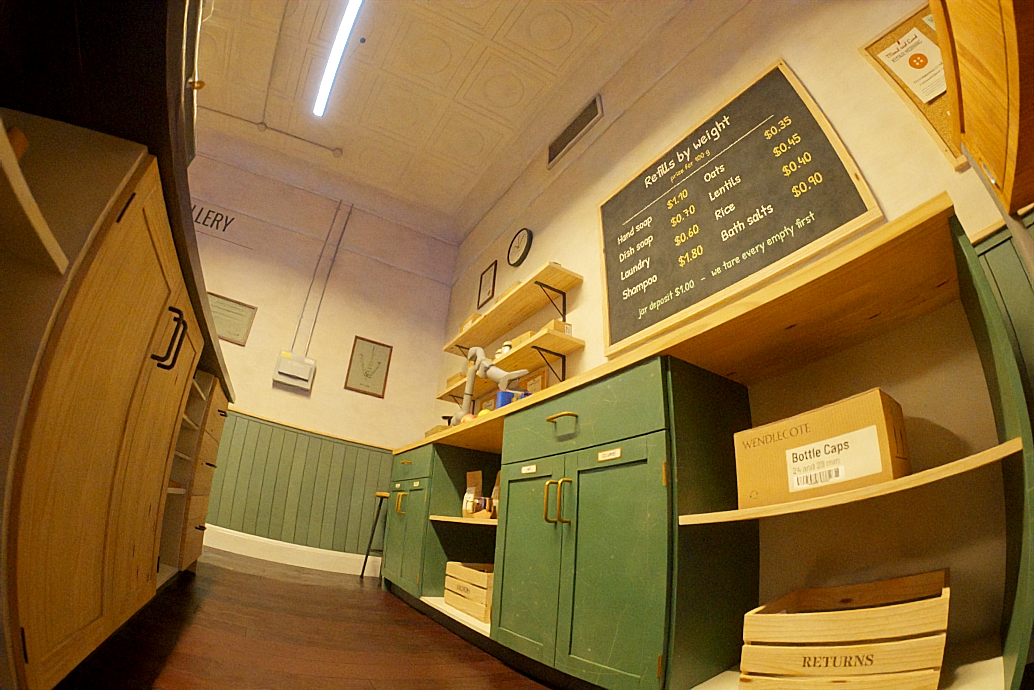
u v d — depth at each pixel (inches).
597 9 83.06
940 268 20.43
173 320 28.51
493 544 78.51
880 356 30.12
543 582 40.79
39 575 8.38
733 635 29.29
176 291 27.63
